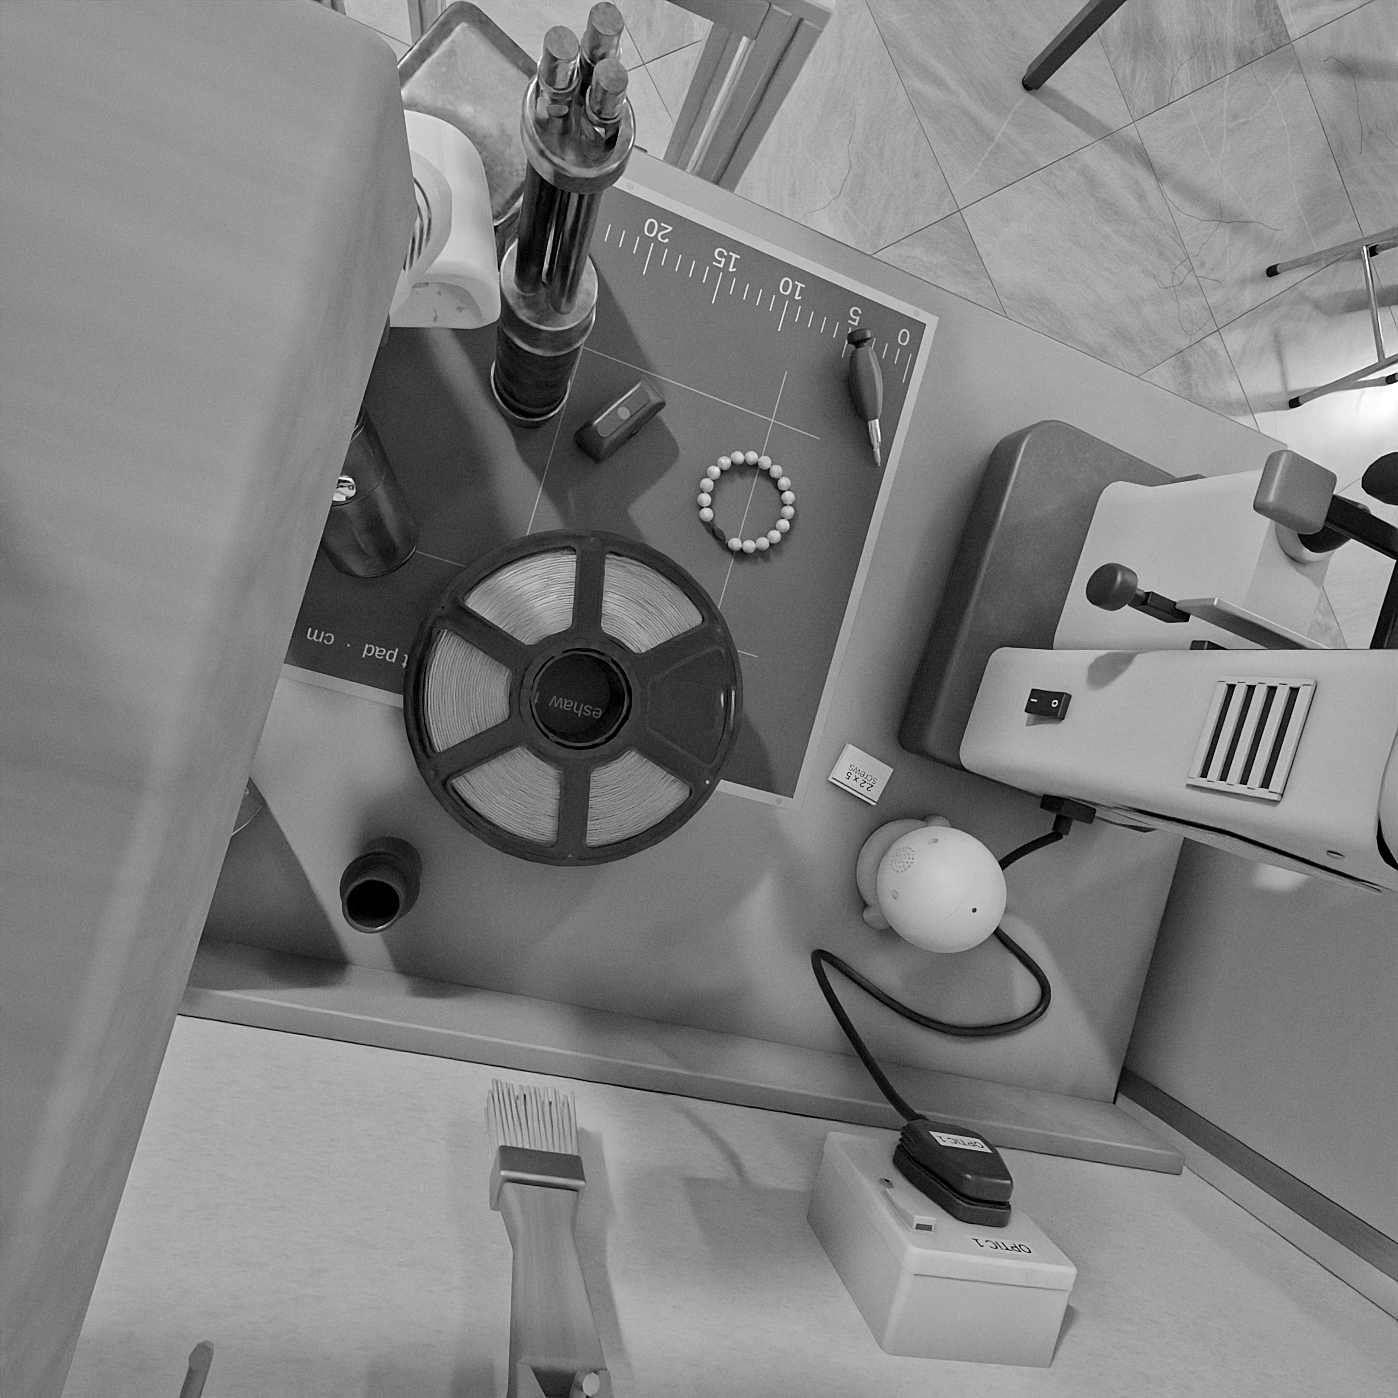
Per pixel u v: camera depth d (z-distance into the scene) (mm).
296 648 497
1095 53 1618
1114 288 1648
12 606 50
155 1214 293
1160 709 412
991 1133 546
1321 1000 551
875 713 591
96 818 52
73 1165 55
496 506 522
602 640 477
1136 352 1666
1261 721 357
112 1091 59
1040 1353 344
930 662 572
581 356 532
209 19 52
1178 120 1670
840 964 580
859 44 1501
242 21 52
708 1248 361
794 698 575
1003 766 517
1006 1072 629
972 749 541
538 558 469
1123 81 1636
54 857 51
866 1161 388
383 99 55
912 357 588
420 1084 427
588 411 534
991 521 559
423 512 512
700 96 1084
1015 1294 339
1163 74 1658
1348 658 334
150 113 51
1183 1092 624
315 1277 285
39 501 50
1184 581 482
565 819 476
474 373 516
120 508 51
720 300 552
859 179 1510
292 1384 244
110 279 51
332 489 72
